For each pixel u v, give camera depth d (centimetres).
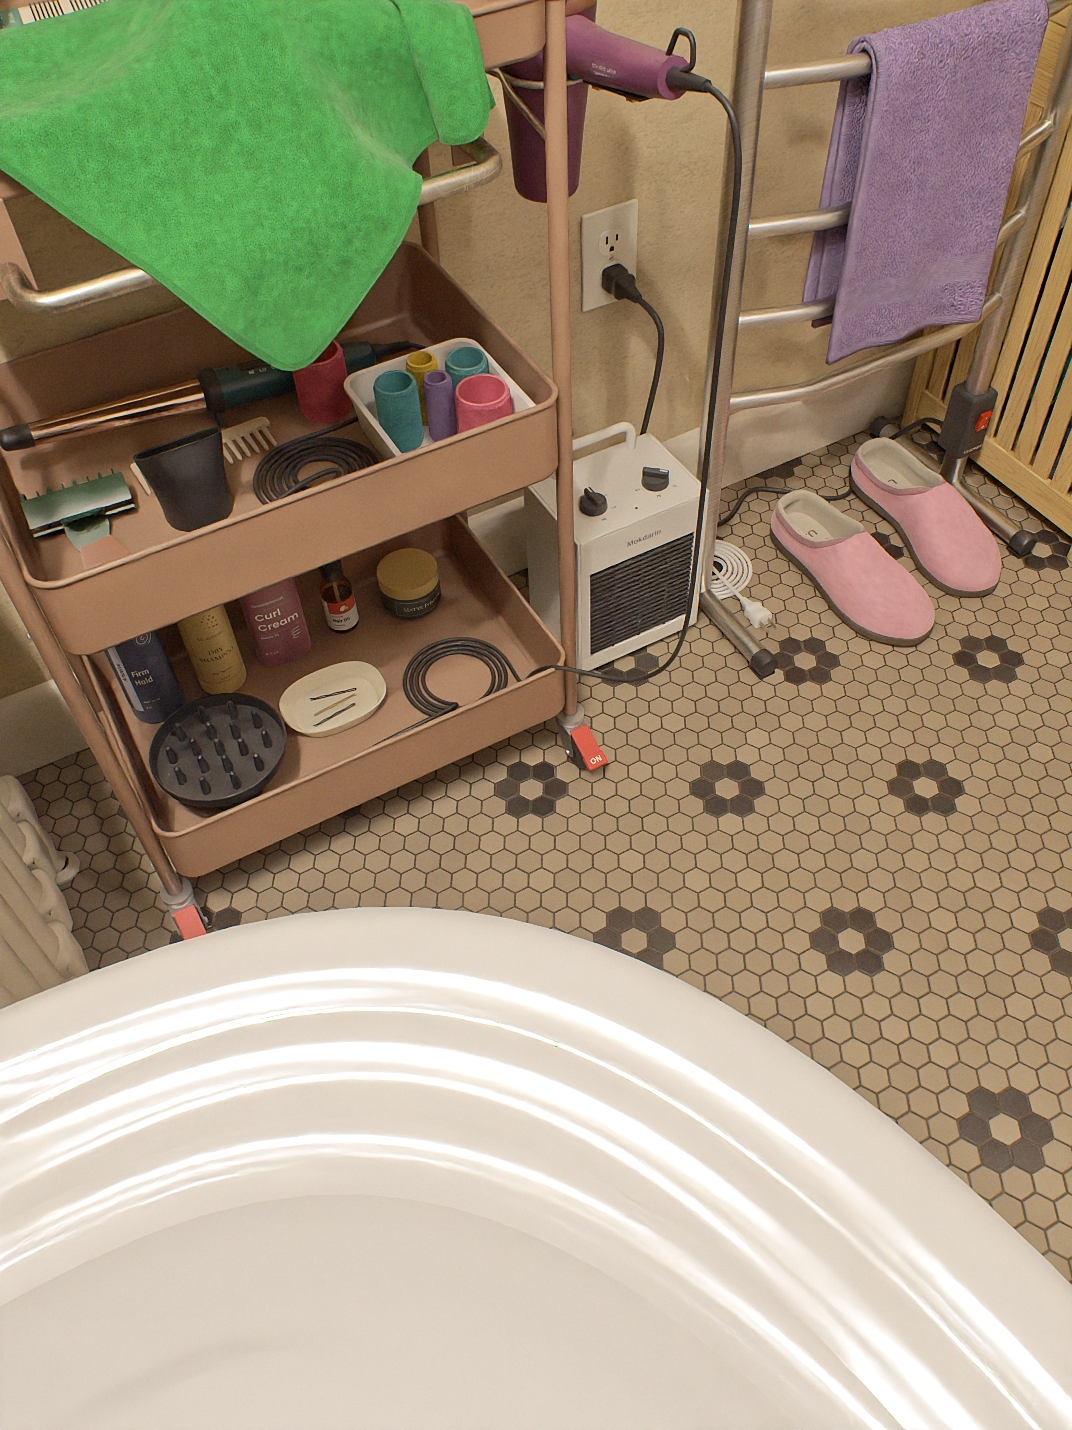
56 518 98.1
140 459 95.2
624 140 122.2
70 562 98.0
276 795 113.5
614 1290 25.2
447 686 130.7
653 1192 25.4
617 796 133.2
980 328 152.9
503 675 131.4
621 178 125.2
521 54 75.6
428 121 75.2
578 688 143.6
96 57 68.7
